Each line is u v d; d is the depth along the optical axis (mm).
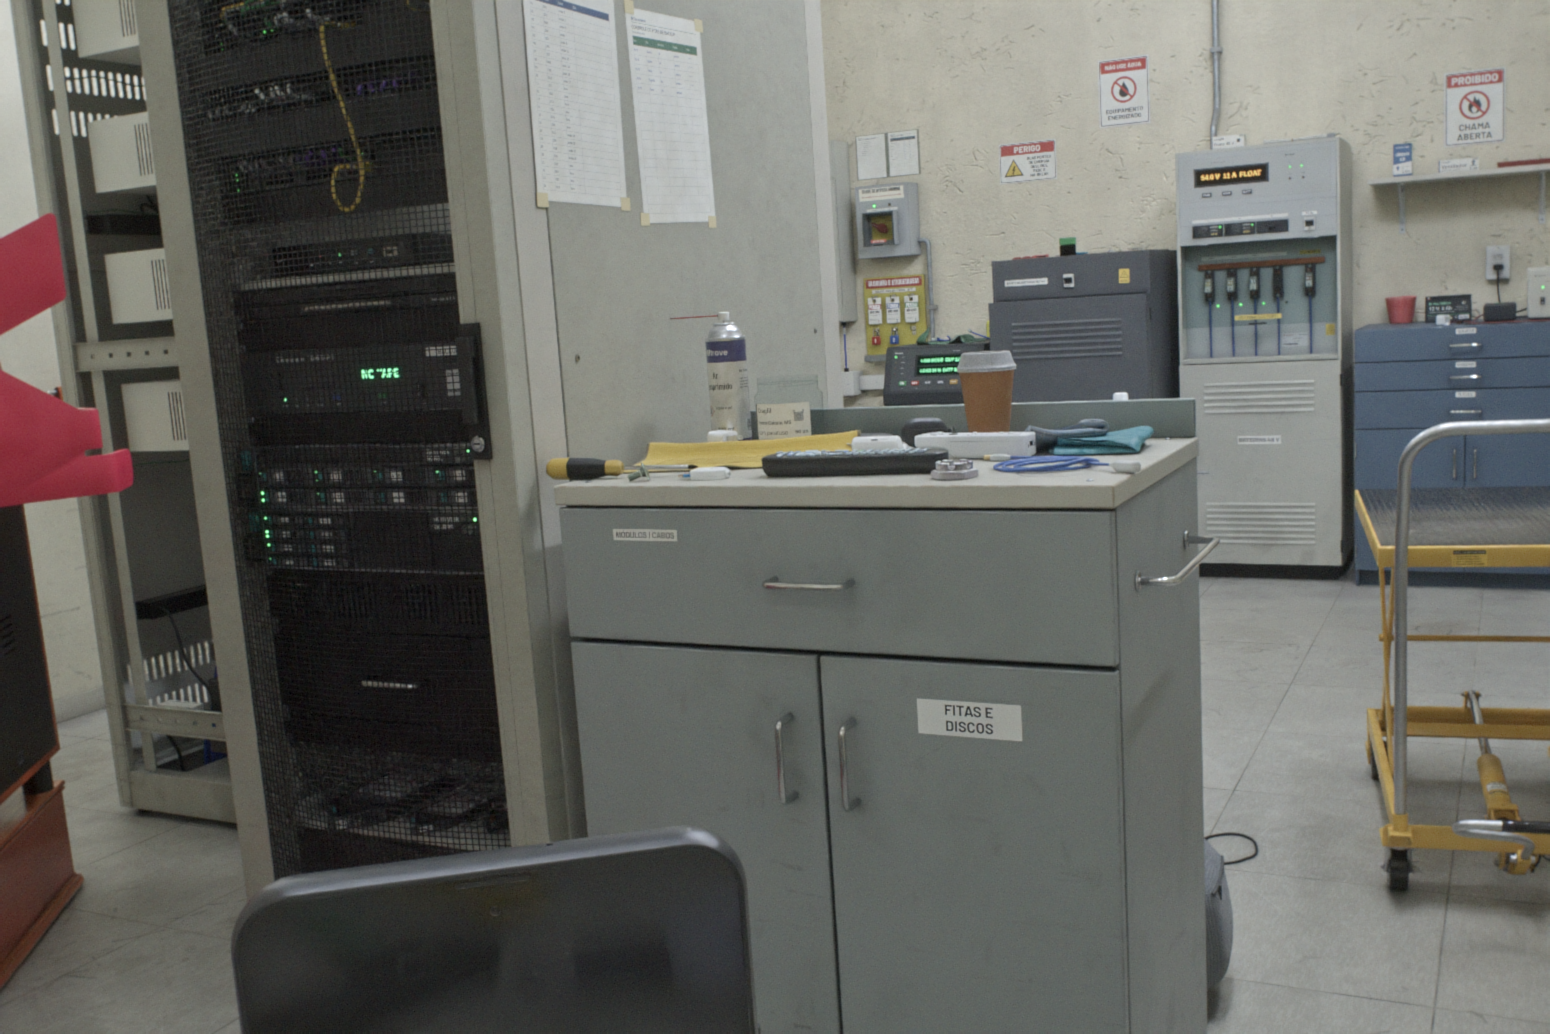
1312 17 5378
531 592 1857
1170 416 1880
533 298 1853
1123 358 5175
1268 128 5511
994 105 5967
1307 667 4159
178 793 3441
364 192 1949
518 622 1860
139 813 3546
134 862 3212
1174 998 1806
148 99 1999
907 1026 1708
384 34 1786
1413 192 5324
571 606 1825
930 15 6024
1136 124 5727
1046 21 5816
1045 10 5811
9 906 2713
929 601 1605
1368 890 2653
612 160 2005
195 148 2042
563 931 222
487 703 1999
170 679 3679
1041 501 1527
